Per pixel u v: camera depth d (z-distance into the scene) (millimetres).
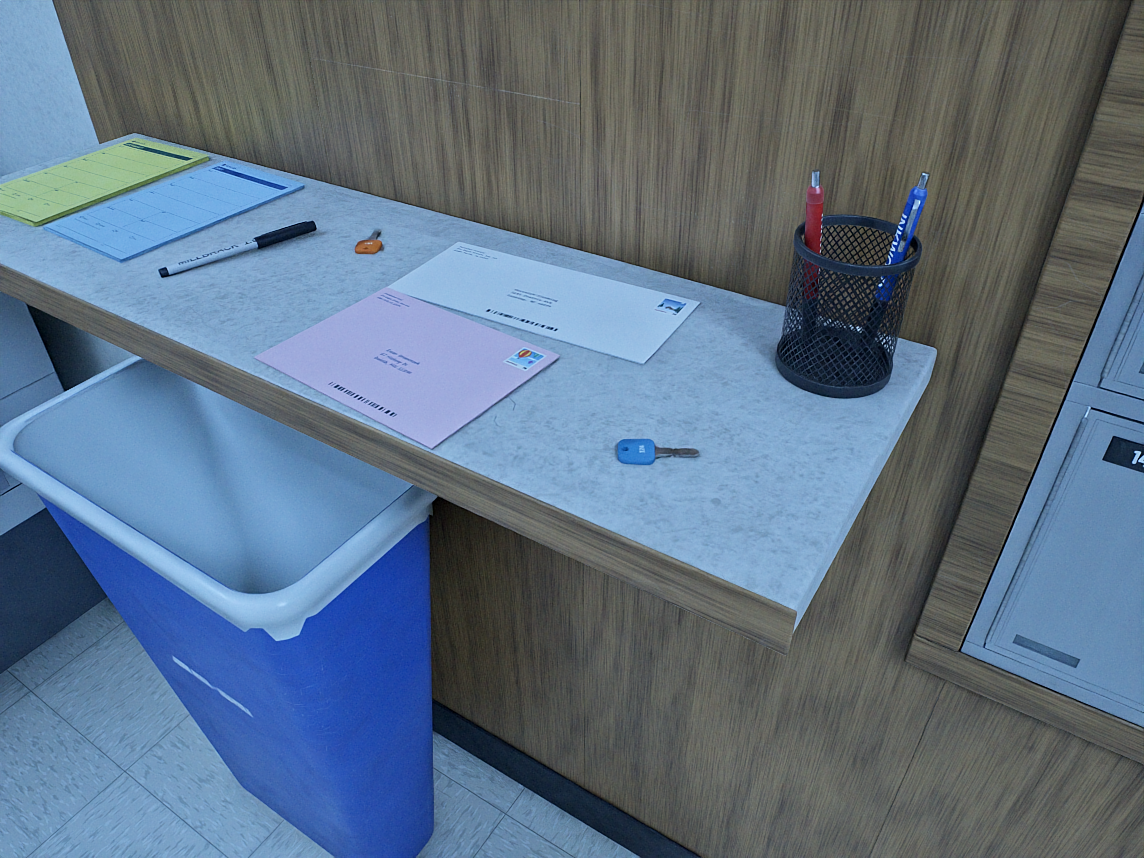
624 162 695
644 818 1266
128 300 698
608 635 1064
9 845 1341
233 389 627
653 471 516
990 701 778
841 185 606
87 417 1067
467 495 529
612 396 580
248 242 763
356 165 871
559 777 1337
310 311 679
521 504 503
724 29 593
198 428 1195
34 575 1535
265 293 704
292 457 1103
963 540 690
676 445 536
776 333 645
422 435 543
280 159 933
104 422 1089
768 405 570
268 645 830
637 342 633
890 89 554
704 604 459
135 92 1017
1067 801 789
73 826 1369
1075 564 647
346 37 788
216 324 664
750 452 530
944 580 722
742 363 612
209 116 962
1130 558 620
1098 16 471
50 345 1591
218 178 913
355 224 816
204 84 937
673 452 526
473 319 666
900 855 973
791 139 608
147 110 1023
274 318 670
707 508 489
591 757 1256
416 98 780
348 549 825
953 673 770
